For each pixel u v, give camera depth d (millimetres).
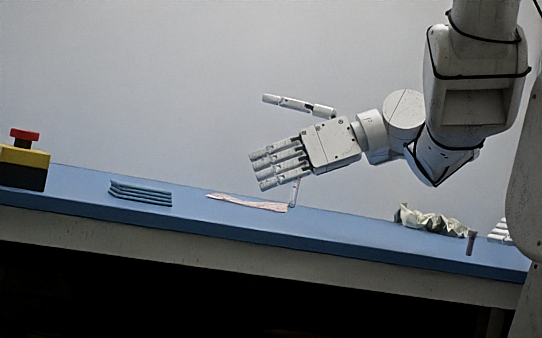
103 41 2216
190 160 2327
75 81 2199
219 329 3341
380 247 1694
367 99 2504
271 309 3405
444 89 1422
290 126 2424
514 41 1392
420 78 2561
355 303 3523
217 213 1723
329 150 1706
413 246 1866
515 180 1387
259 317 2611
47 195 1440
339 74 2465
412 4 2530
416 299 3615
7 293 3070
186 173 2326
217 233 1552
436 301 3550
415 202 2592
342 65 2466
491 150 2674
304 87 2429
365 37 2484
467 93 1480
